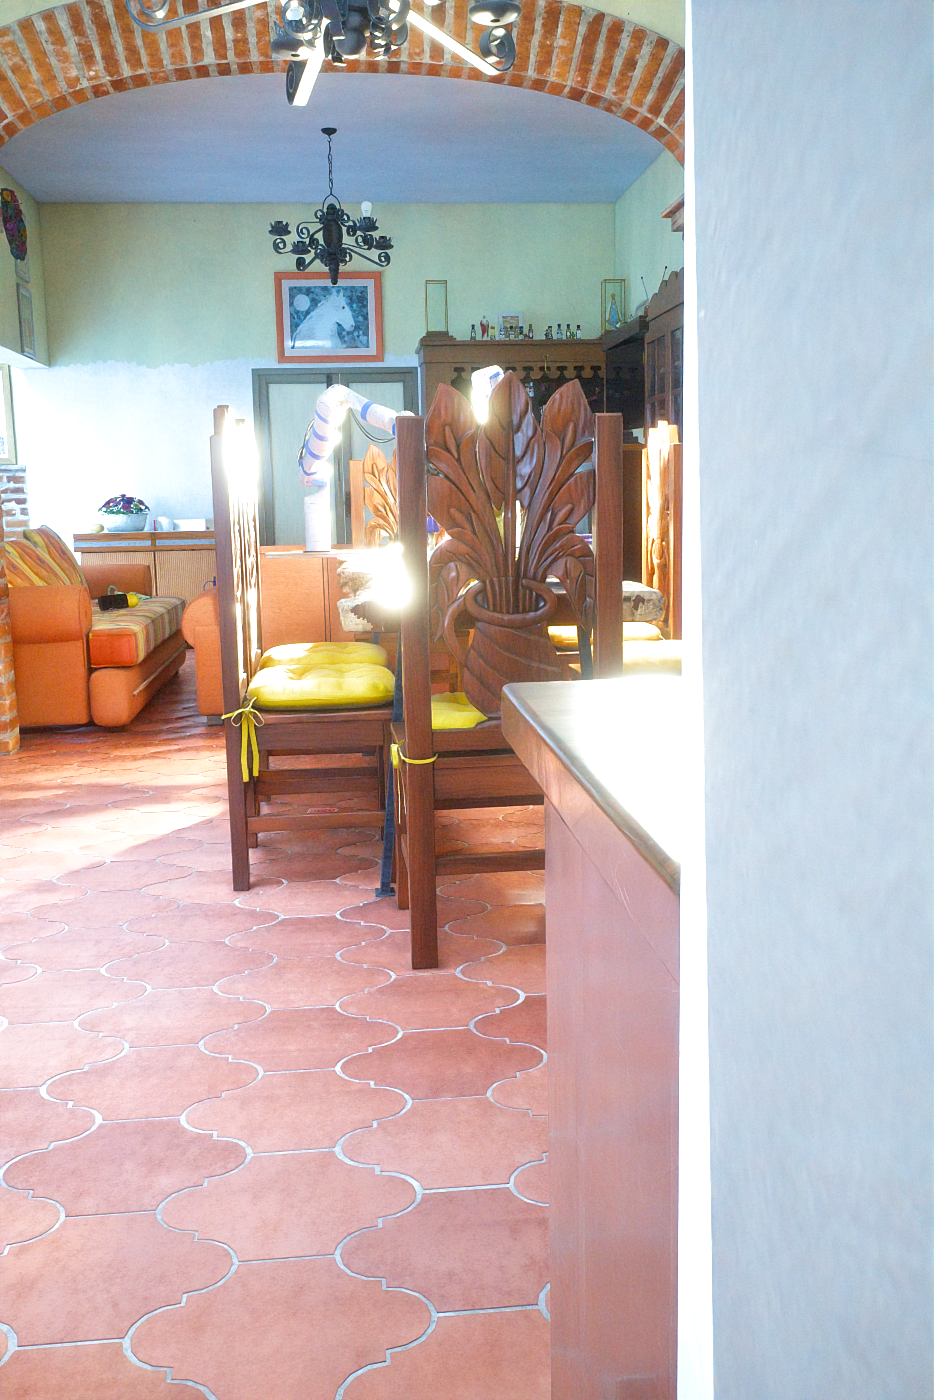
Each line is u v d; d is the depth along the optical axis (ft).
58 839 12.434
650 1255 1.659
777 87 0.660
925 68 0.497
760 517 0.711
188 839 12.347
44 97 15.463
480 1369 4.759
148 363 28.566
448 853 11.685
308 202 28.362
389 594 9.381
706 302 0.798
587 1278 2.137
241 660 11.178
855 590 0.584
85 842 12.304
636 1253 1.744
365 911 10.065
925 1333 0.539
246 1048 7.595
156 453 28.890
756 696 0.730
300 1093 7.004
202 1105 6.889
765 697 0.714
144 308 28.375
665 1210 1.567
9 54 15.333
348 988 8.491
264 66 15.874
